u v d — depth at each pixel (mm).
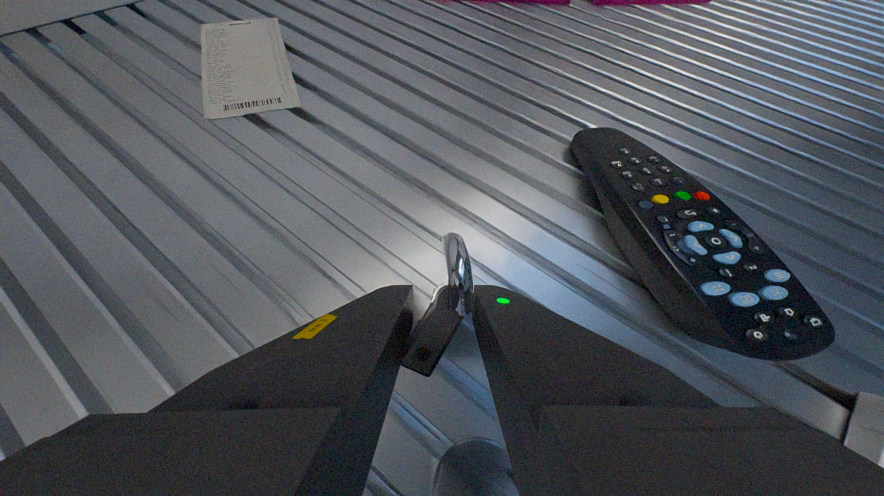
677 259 110
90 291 120
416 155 165
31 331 112
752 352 94
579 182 160
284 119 175
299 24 229
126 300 118
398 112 184
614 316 125
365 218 143
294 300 121
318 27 228
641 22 256
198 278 124
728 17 270
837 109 205
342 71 201
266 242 134
